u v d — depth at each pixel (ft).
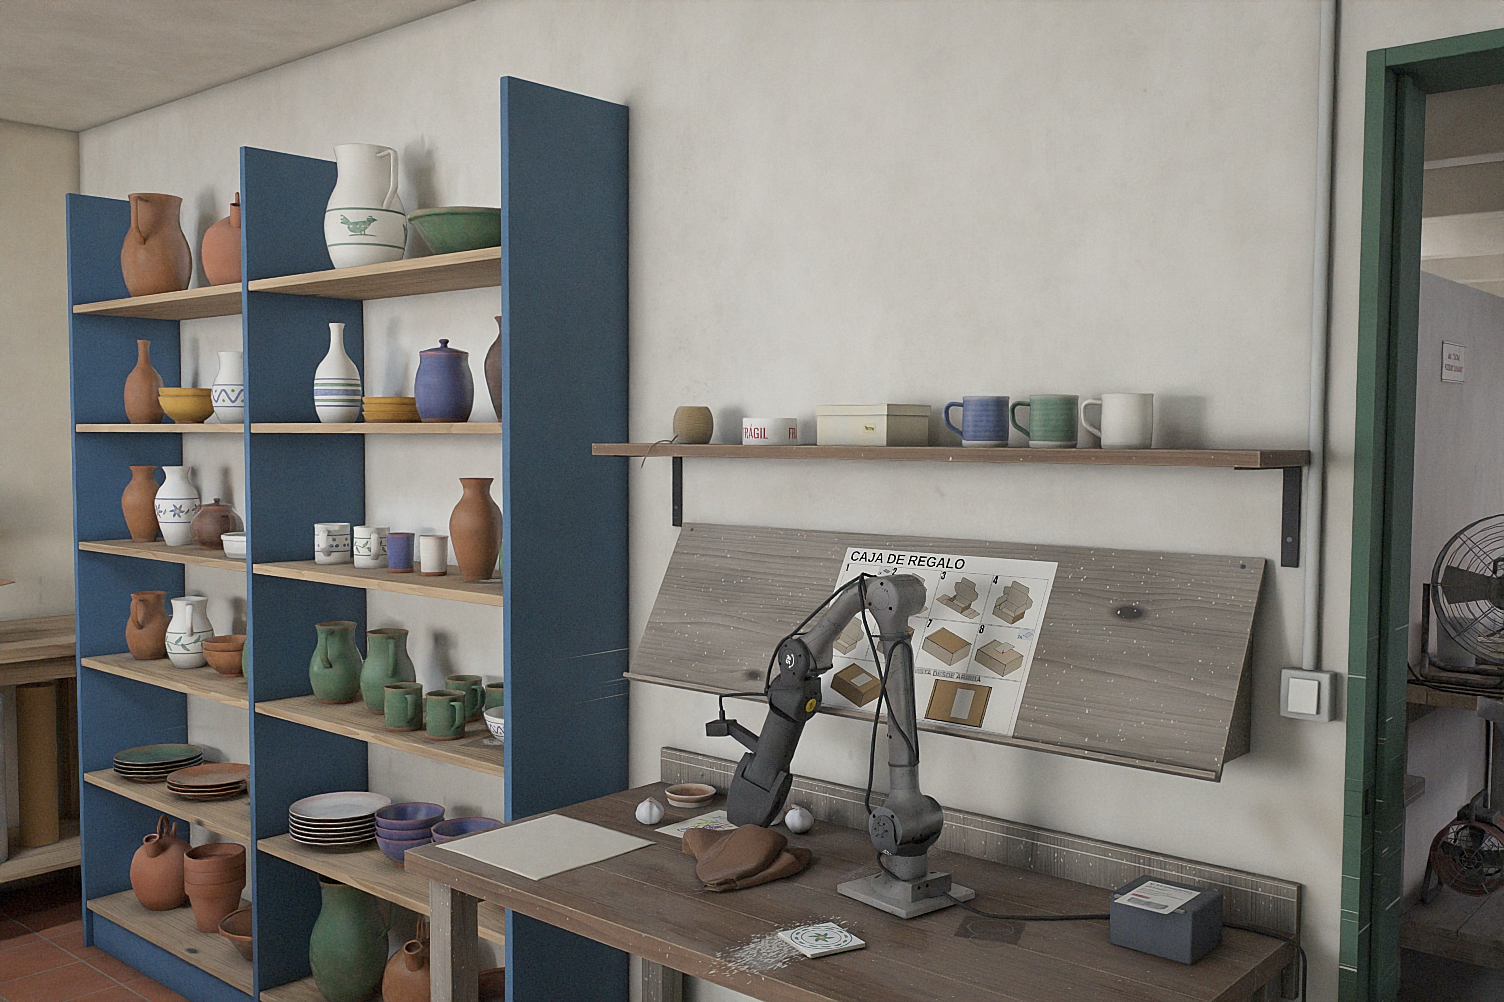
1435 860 12.321
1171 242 6.751
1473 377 14.321
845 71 8.023
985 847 7.516
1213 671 6.358
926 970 5.952
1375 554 6.242
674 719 9.173
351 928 10.585
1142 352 6.874
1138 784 6.981
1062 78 7.104
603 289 9.112
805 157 8.245
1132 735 6.455
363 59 11.256
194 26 10.945
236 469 12.895
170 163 13.511
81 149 14.825
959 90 7.516
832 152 8.109
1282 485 6.439
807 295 8.277
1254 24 6.440
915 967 5.987
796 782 8.395
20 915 13.909
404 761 11.270
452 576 9.864
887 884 6.787
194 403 12.087
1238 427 6.567
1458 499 14.058
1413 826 13.264
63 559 14.910
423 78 10.727
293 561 10.959
